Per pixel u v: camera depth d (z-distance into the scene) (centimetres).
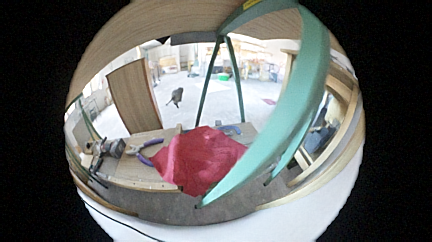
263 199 43.3
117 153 34.5
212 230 18.8
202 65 317.4
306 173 32.1
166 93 202.2
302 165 37.6
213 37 36.7
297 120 5.1
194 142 49.5
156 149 43.6
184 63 690.6
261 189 49.1
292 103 5.4
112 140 47.1
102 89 171.3
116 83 35.8
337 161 5.4
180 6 8.0
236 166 12.2
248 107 137.2
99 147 31.0
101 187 27.3
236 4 8.2
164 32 24.1
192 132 55.6
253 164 9.1
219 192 16.1
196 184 31.2
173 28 22.6
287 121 5.9
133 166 33.6
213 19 19.1
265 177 55.6
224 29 23.8
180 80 326.8
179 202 43.5
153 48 509.3
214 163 37.9
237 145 47.8
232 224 22.8
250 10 7.9
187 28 26.0
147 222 21.4
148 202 38.7
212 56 37.9
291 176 51.6
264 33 25.5
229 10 12.0
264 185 50.1
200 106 54.8
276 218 11.5
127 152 37.2
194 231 18.6
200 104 54.0
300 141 16.0
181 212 38.4
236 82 46.1
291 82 5.3
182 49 601.0
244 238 7.9
